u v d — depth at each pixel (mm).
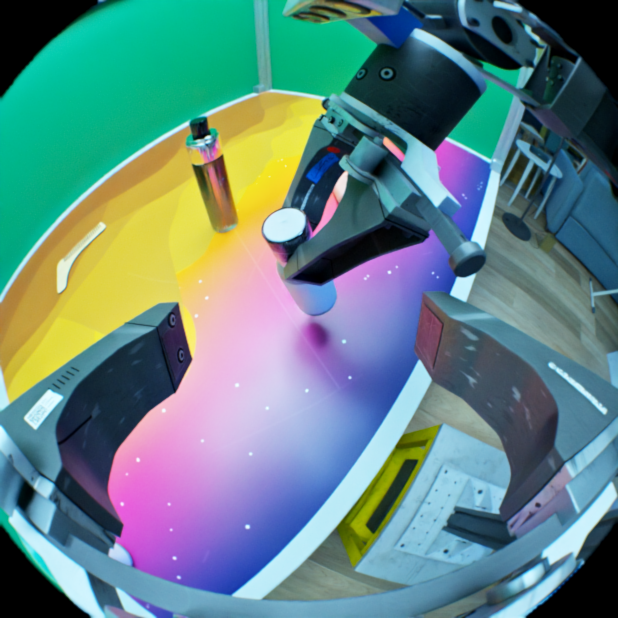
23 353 248
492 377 65
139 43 265
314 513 190
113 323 276
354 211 112
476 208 377
